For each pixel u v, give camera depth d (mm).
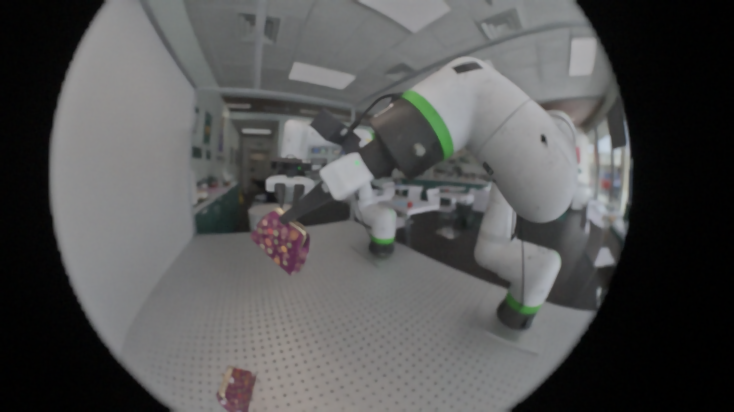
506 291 339
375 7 1168
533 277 197
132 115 273
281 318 378
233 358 197
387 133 163
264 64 2201
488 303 326
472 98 127
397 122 160
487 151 130
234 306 383
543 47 736
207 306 341
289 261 255
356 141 221
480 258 389
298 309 428
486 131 124
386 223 799
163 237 468
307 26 1486
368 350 277
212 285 450
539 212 81
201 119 2086
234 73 2297
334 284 578
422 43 1645
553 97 1519
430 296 458
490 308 301
